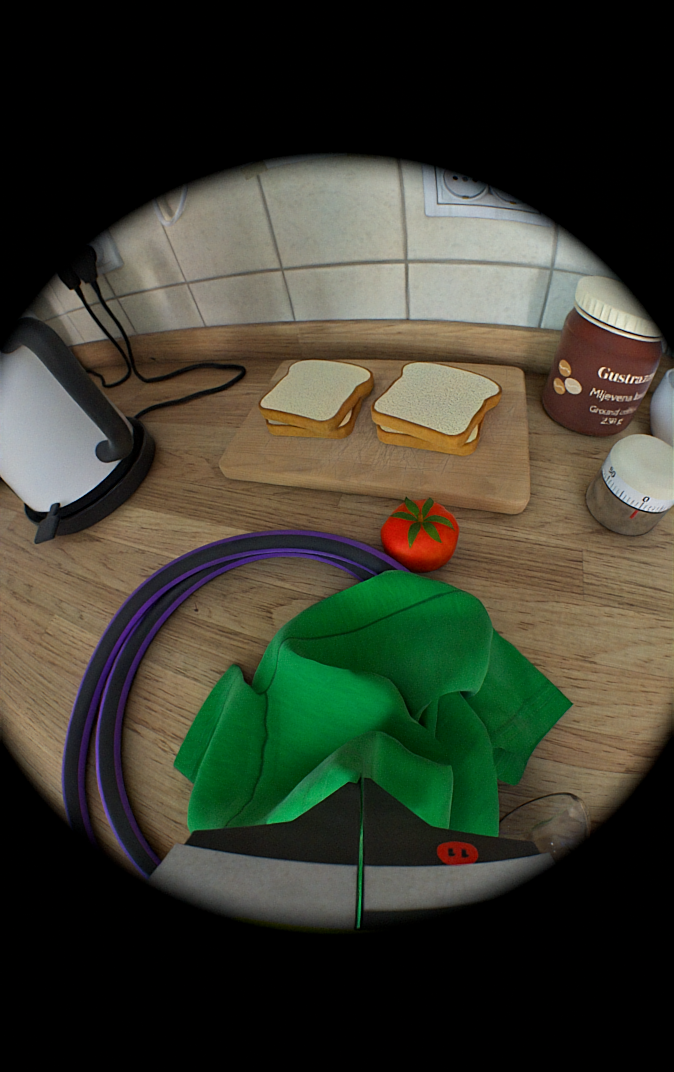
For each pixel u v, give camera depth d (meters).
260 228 0.341
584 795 0.169
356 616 0.230
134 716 0.239
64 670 0.268
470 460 0.293
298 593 0.273
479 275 0.320
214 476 0.364
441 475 0.290
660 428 0.273
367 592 0.226
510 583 0.248
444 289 0.344
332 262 0.356
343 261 0.351
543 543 0.260
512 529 0.271
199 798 0.177
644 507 0.219
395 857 0.061
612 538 0.251
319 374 0.357
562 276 0.288
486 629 0.196
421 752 0.163
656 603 0.218
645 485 0.208
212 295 0.431
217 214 0.335
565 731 0.191
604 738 0.183
